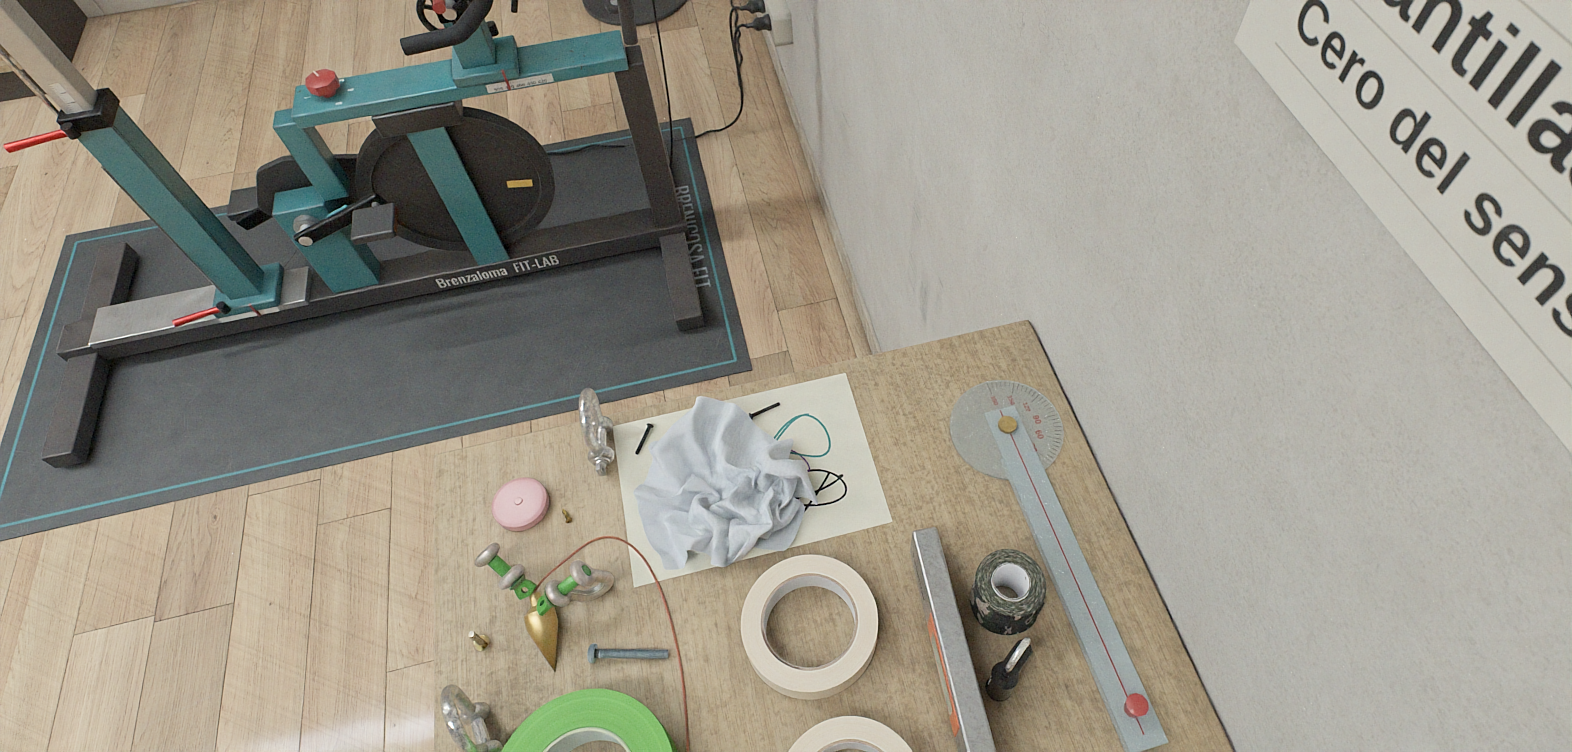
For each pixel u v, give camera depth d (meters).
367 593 1.678
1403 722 0.506
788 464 0.806
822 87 1.881
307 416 1.896
